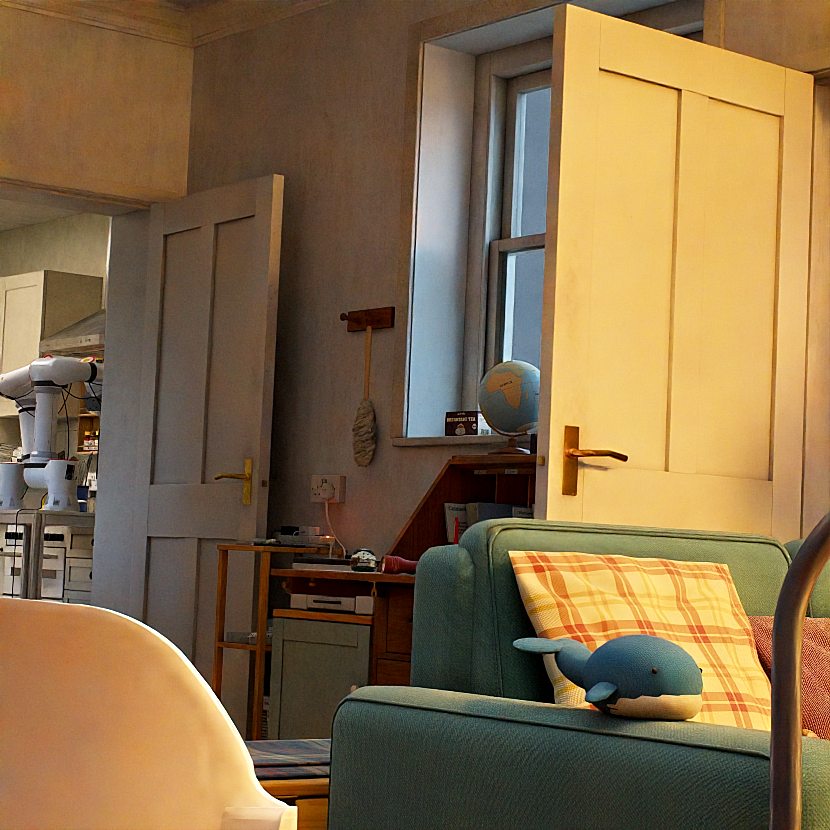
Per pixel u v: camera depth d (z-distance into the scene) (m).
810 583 1.002
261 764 2.892
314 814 2.839
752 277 4.769
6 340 10.300
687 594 2.882
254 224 6.588
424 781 2.588
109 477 7.336
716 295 4.687
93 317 9.582
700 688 2.351
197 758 1.261
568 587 2.753
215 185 7.102
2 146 6.822
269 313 6.460
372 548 6.195
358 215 6.396
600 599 2.754
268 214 6.493
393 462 6.145
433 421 6.163
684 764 2.235
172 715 1.256
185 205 6.953
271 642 6.111
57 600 9.049
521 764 2.443
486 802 2.487
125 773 1.250
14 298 10.265
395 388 6.140
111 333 7.410
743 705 2.767
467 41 6.143
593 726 2.381
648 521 4.501
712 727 2.279
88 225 10.383
